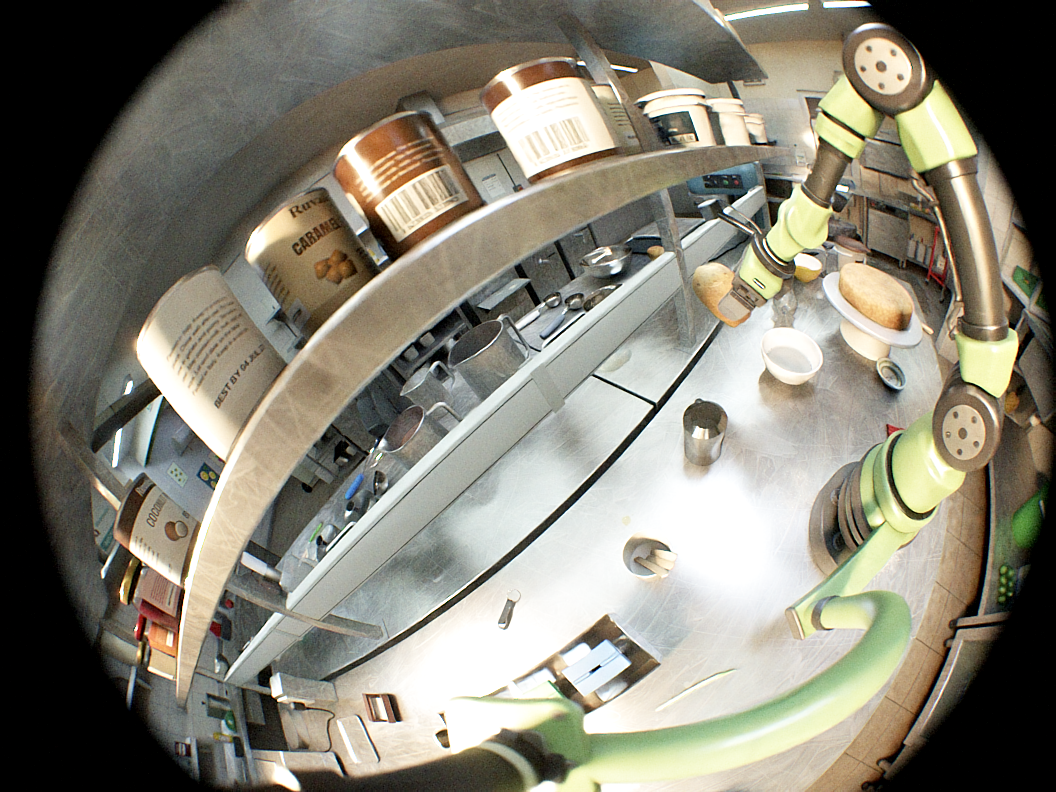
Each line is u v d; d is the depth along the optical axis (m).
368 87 0.743
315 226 0.130
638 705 0.177
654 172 0.123
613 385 0.612
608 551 0.369
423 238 0.165
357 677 0.287
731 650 0.181
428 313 0.094
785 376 0.353
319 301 0.156
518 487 0.524
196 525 0.099
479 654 0.308
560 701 0.052
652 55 0.214
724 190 0.906
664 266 0.405
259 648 0.163
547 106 0.121
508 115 0.134
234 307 0.093
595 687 0.163
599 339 0.382
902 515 0.065
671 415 0.480
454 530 0.511
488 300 2.290
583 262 1.012
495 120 0.147
